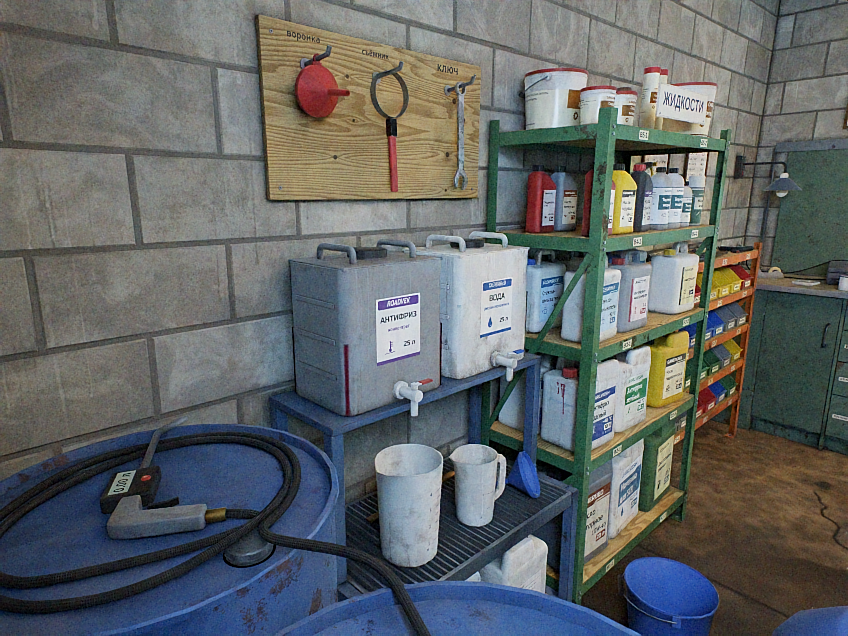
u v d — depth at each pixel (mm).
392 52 1599
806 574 2326
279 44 1363
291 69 1395
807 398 3412
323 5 1449
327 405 1421
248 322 1446
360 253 1433
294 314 1470
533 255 2277
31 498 950
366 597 692
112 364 1238
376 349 1395
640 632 1843
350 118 1536
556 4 2119
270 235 1447
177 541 831
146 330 1275
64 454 1064
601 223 1711
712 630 2025
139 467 1050
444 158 1810
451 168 1839
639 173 1939
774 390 3530
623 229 1896
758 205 3942
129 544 826
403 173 1700
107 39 1137
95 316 1199
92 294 1189
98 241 1180
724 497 2881
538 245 1890
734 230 3863
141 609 701
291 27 1378
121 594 706
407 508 1426
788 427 3526
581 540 1962
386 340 1413
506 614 690
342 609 679
